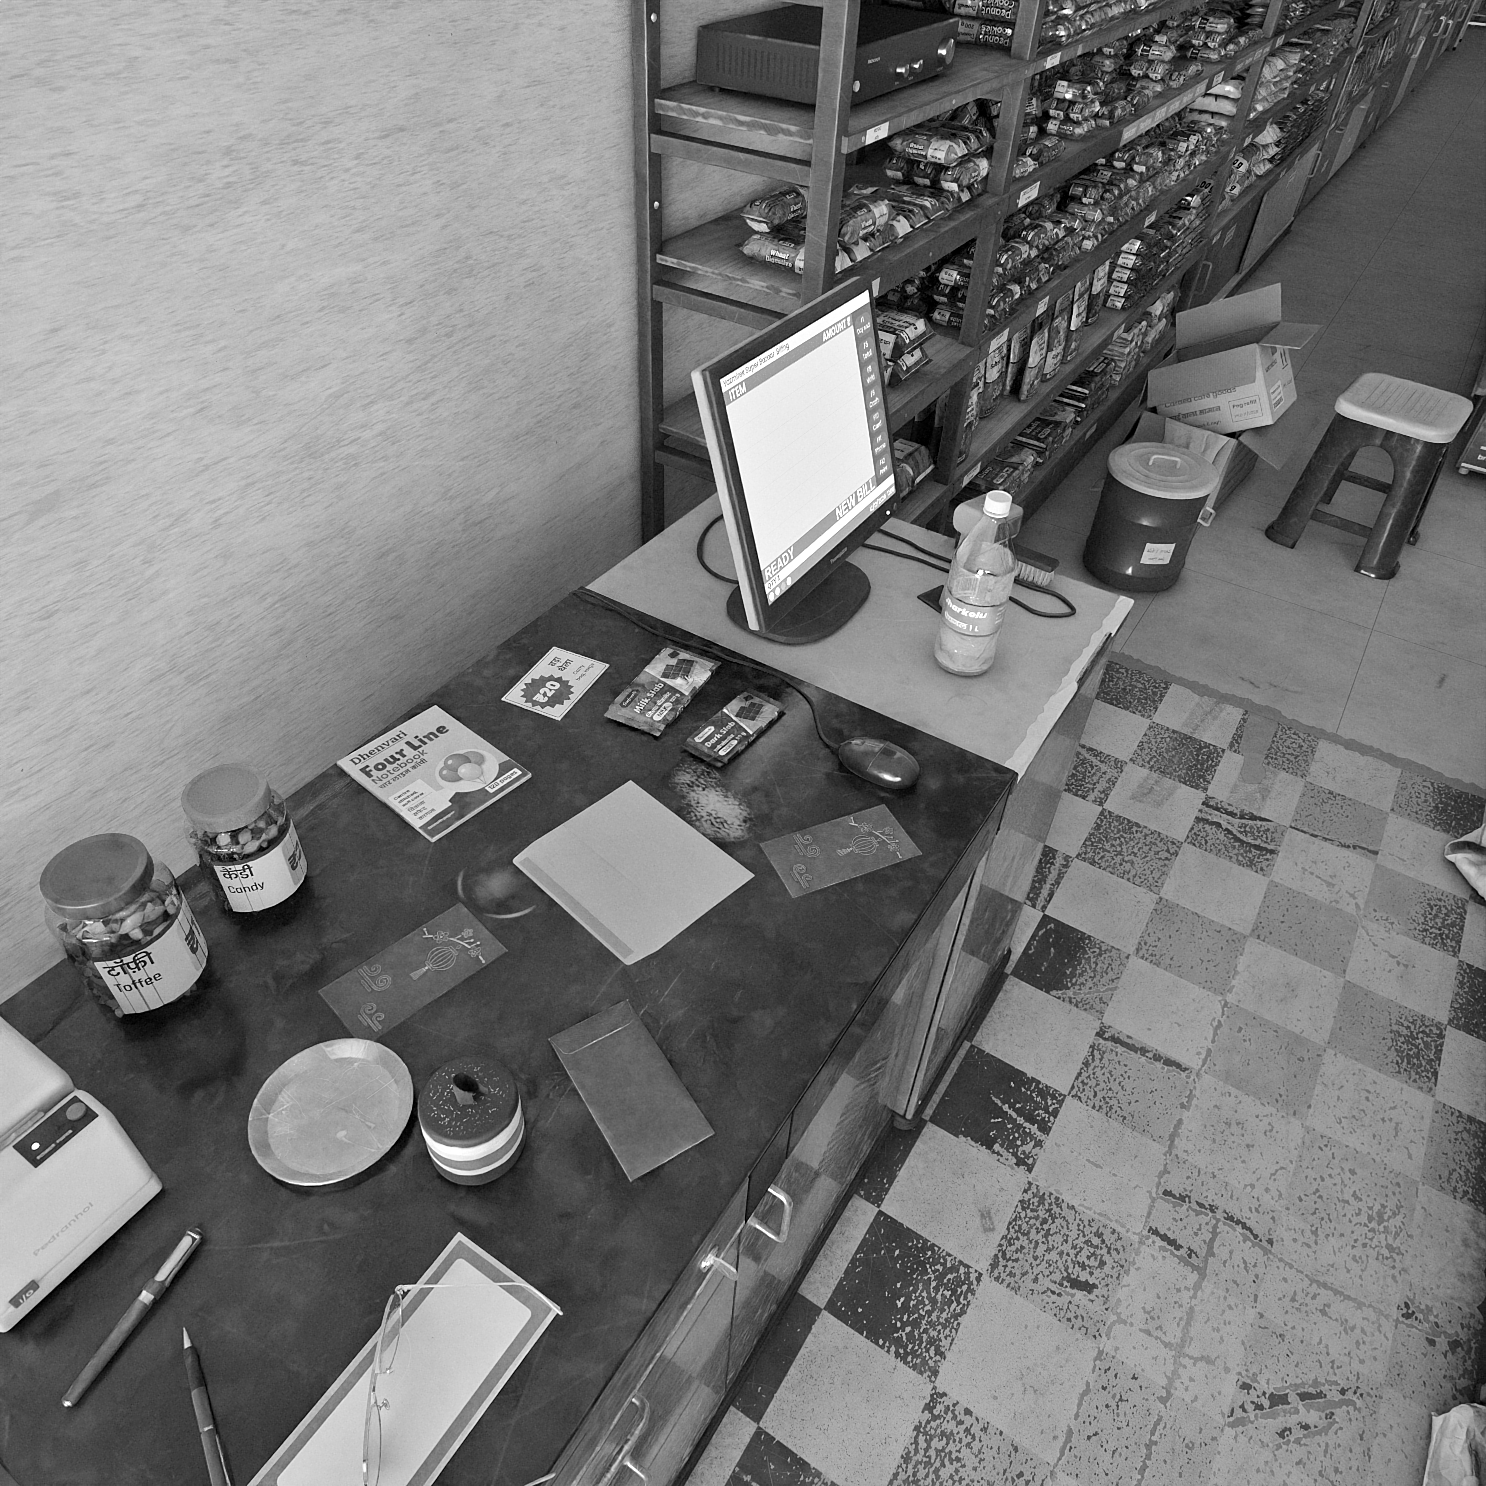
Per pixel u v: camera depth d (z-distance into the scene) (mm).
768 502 1385
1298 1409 1674
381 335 1500
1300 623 3256
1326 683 3041
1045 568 1662
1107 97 2897
